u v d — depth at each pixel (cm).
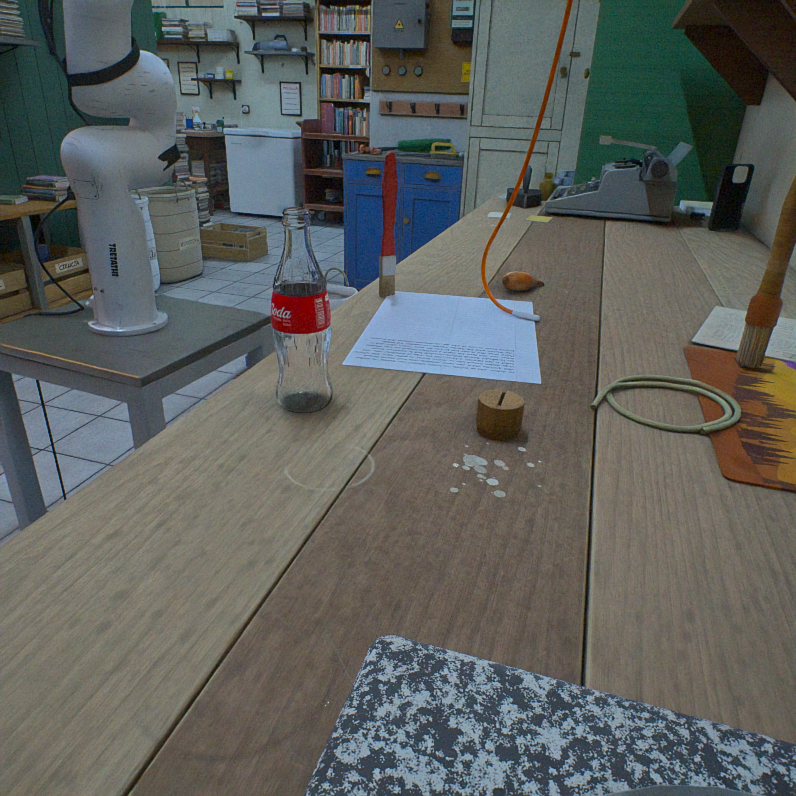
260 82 666.4
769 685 30.5
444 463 48.3
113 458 216.3
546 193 188.9
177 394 264.5
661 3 178.9
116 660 30.4
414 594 35.2
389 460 48.4
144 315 102.7
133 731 27.0
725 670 31.2
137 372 87.8
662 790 17.4
